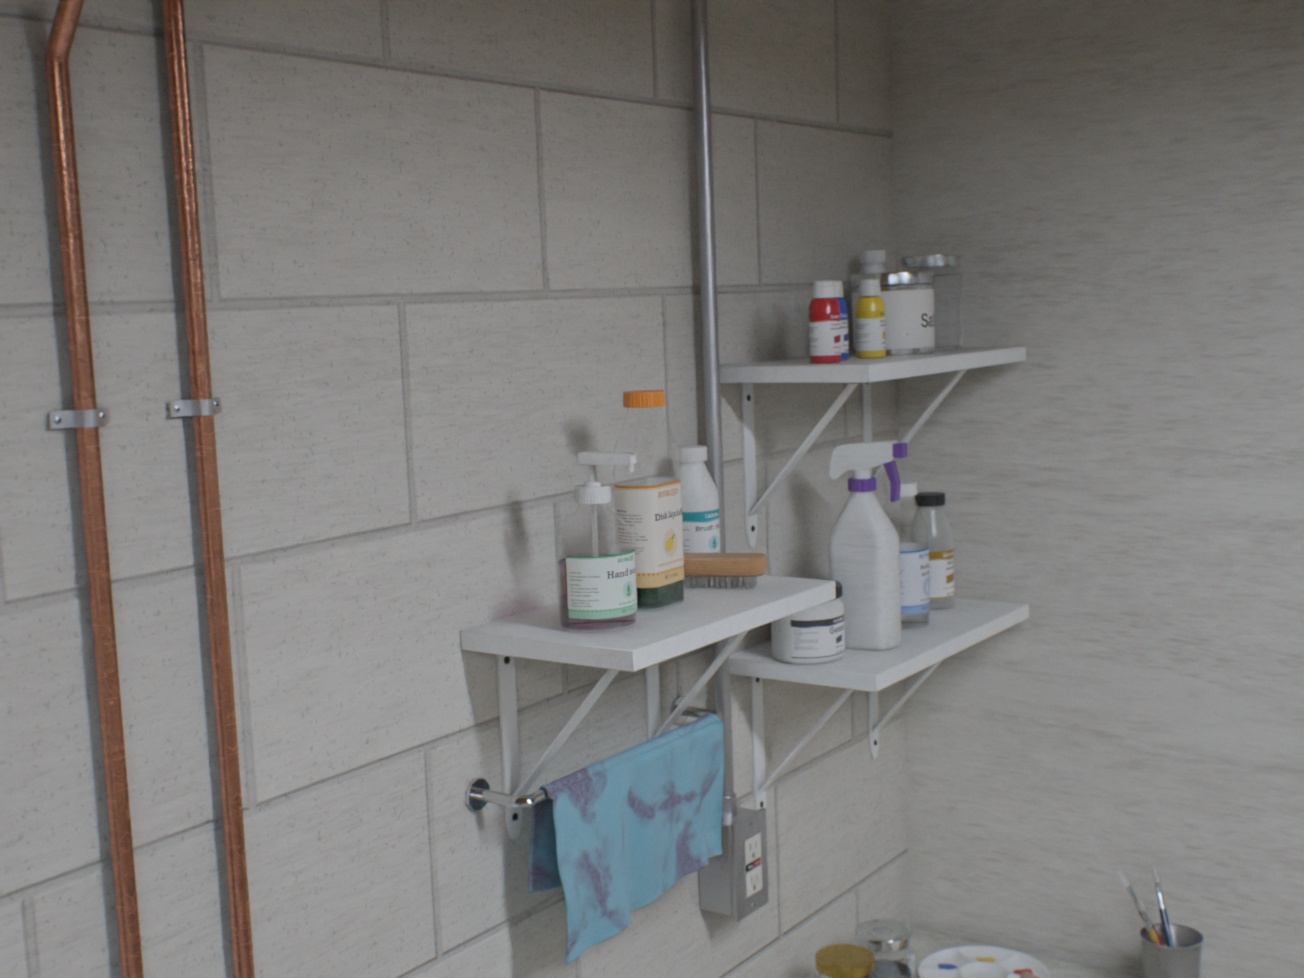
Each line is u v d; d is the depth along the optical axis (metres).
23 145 1.076
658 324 1.701
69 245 1.089
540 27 1.520
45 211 1.092
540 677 1.558
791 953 1.992
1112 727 2.058
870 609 1.828
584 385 1.598
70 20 1.064
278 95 1.258
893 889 2.225
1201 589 1.968
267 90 1.249
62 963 1.126
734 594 1.579
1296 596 1.903
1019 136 2.033
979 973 2.078
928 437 2.160
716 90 1.777
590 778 1.516
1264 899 1.970
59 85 1.076
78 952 1.136
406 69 1.374
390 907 1.397
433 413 1.418
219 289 1.217
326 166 1.302
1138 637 2.023
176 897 1.206
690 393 1.757
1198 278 1.924
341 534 1.332
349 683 1.346
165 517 1.184
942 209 2.107
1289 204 1.853
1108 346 1.999
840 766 2.081
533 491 1.538
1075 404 2.034
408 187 1.382
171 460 1.187
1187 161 1.915
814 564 2.003
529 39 1.508
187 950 1.216
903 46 2.111
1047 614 2.091
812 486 1.991
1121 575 2.026
